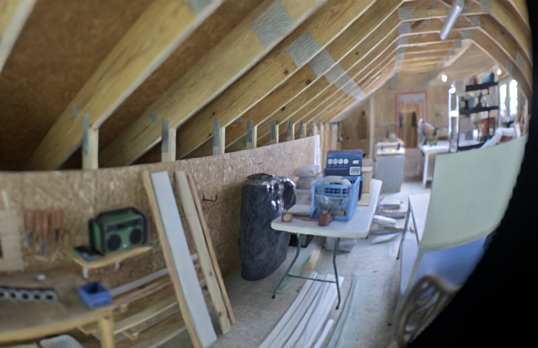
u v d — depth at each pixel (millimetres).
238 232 2458
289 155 3552
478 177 858
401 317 465
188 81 1861
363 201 2050
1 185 1016
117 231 1277
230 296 1901
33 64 1238
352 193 1709
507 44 1685
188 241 1905
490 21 1933
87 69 1442
